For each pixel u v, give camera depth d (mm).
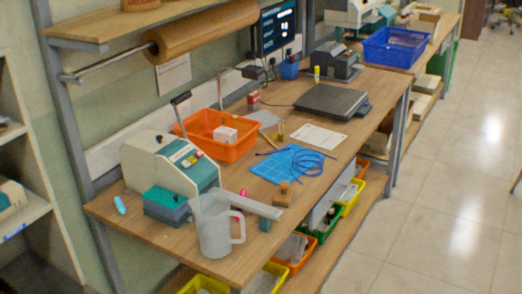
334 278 2317
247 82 2292
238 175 1666
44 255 1314
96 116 1548
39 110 1332
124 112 1665
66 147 1463
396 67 2626
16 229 998
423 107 3544
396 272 2332
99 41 1097
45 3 1196
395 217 2735
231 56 2190
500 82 4634
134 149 1472
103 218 1467
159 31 1467
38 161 1016
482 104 4142
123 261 1862
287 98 2260
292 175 1650
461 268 2324
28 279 1257
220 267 1257
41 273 1282
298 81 2455
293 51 2652
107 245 1680
